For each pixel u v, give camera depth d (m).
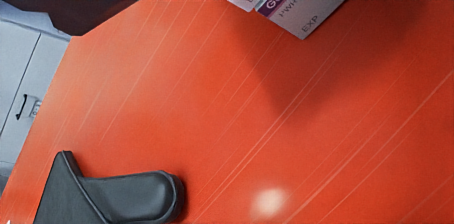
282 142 0.128
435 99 0.083
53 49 1.489
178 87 0.188
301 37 0.123
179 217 0.170
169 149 0.186
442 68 0.082
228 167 0.149
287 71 0.130
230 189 0.146
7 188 0.458
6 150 1.798
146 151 0.203
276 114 0.132
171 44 0.201
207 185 0.158
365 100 0.102
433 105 0.083
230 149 0.150
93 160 0.258
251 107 0.144
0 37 1.396
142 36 0.231
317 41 0.120
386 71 0.096
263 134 0.136
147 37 0.225
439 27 0.083
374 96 0.099
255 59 0.146
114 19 0.272
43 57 1.503
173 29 0.202
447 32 0.081
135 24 0.242
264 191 0.131
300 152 0.120
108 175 0.236
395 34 0.095
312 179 0.114
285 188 0.123
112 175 0.231
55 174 0.281
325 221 0.107
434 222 0.078
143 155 0.205
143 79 0.220
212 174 0.156
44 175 0.343
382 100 0.097
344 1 0.112
